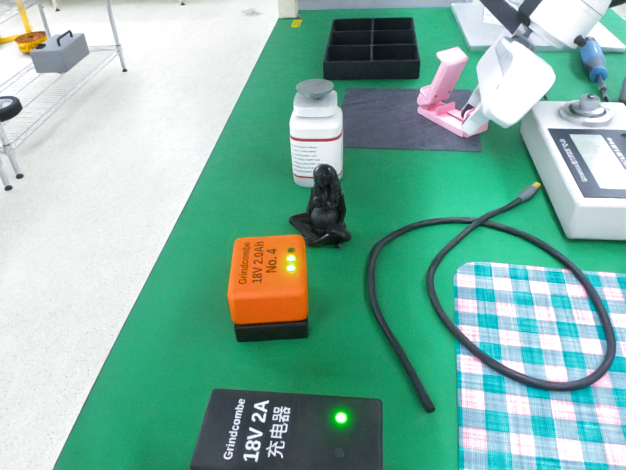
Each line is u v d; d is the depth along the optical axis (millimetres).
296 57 980
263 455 300
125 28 3787
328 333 446
